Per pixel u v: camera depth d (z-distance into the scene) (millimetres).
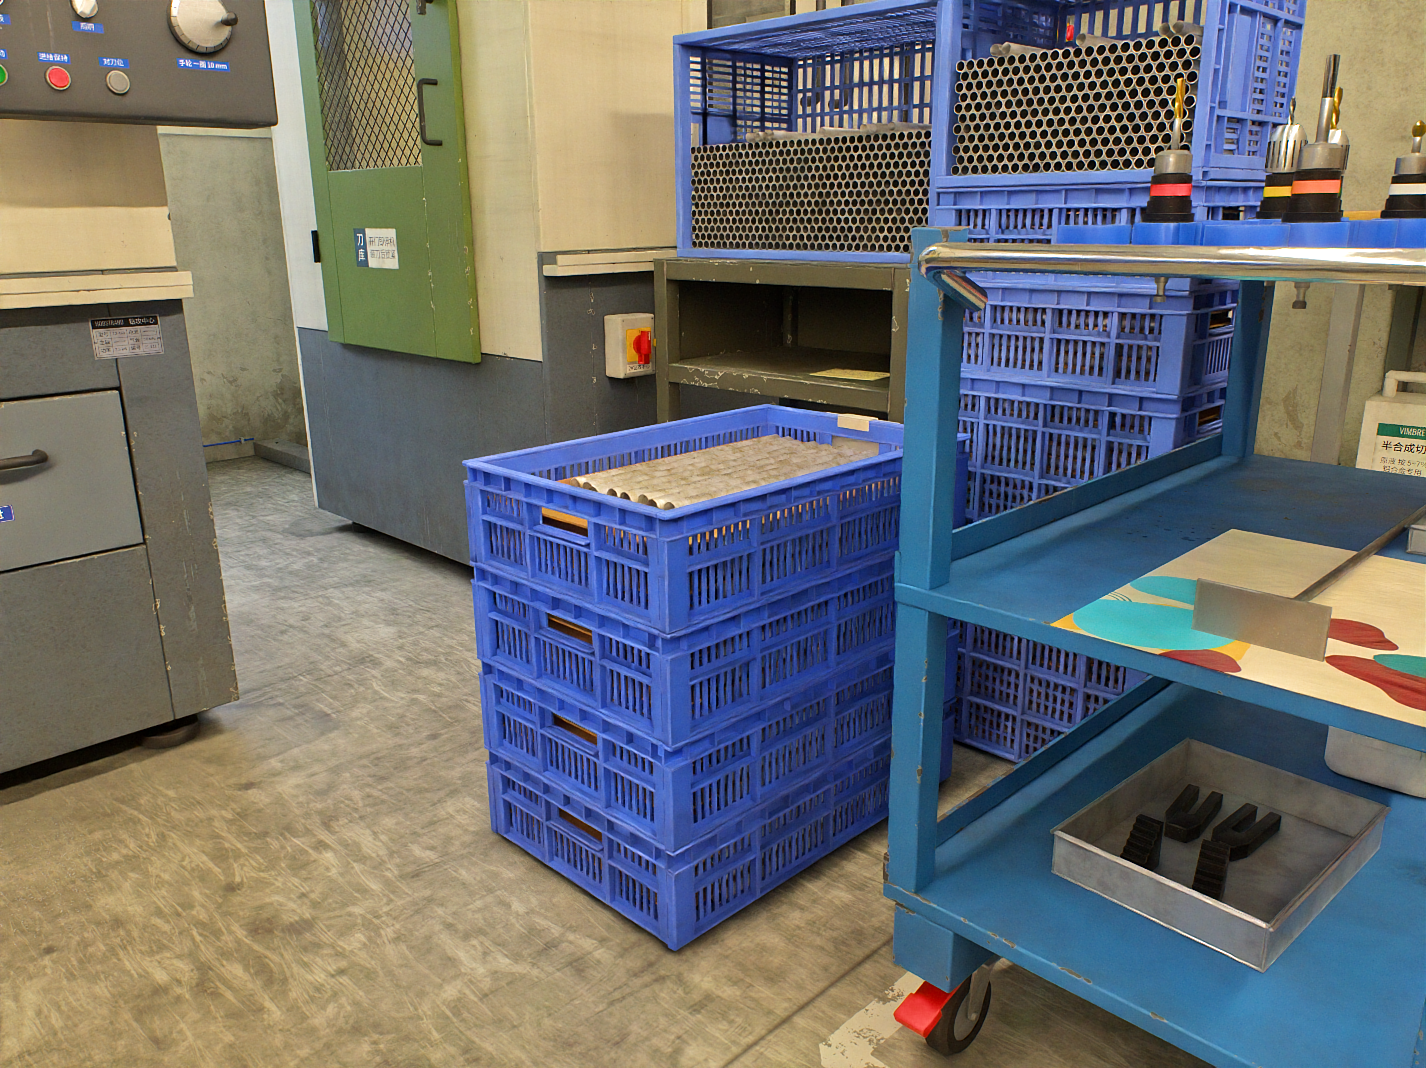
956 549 1083
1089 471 1599
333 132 2772
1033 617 932
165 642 1813
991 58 1564
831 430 1746
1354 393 3004
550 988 1288
